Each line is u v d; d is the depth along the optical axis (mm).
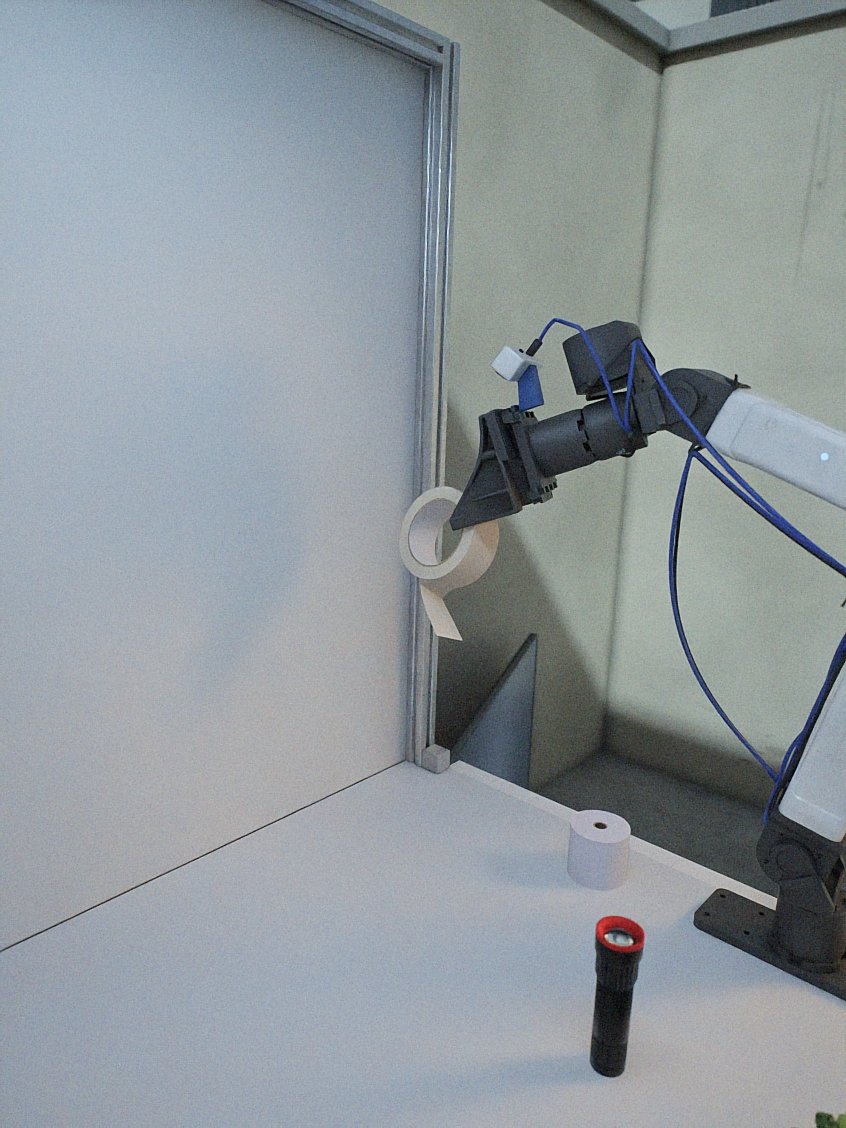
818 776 721
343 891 856
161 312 761
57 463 714
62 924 792
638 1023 693
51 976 725
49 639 736
